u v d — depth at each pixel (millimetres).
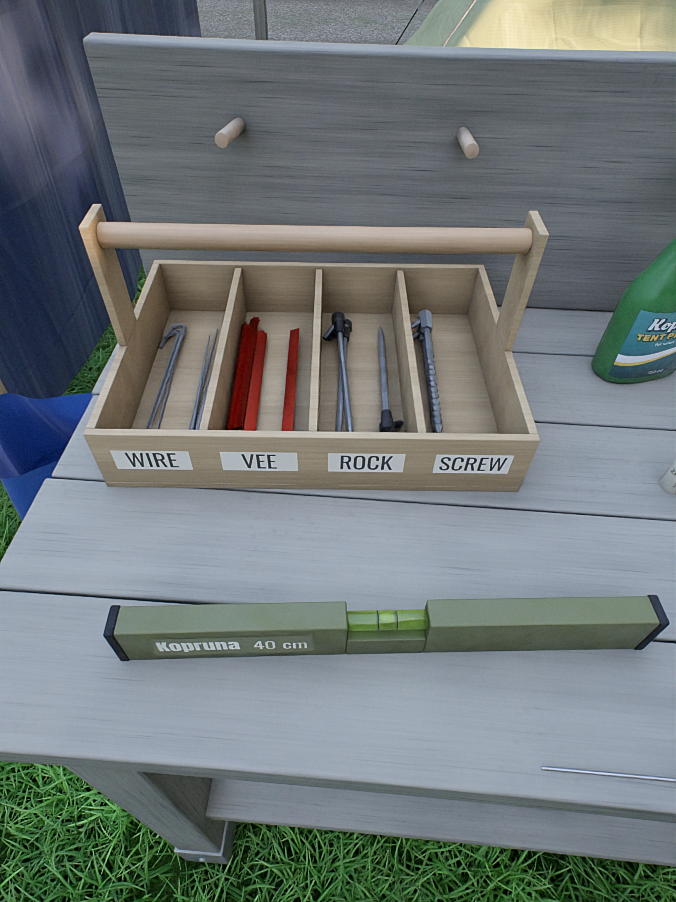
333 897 940
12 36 1271
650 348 612
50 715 410
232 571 488
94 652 440
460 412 610
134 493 542
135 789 563
